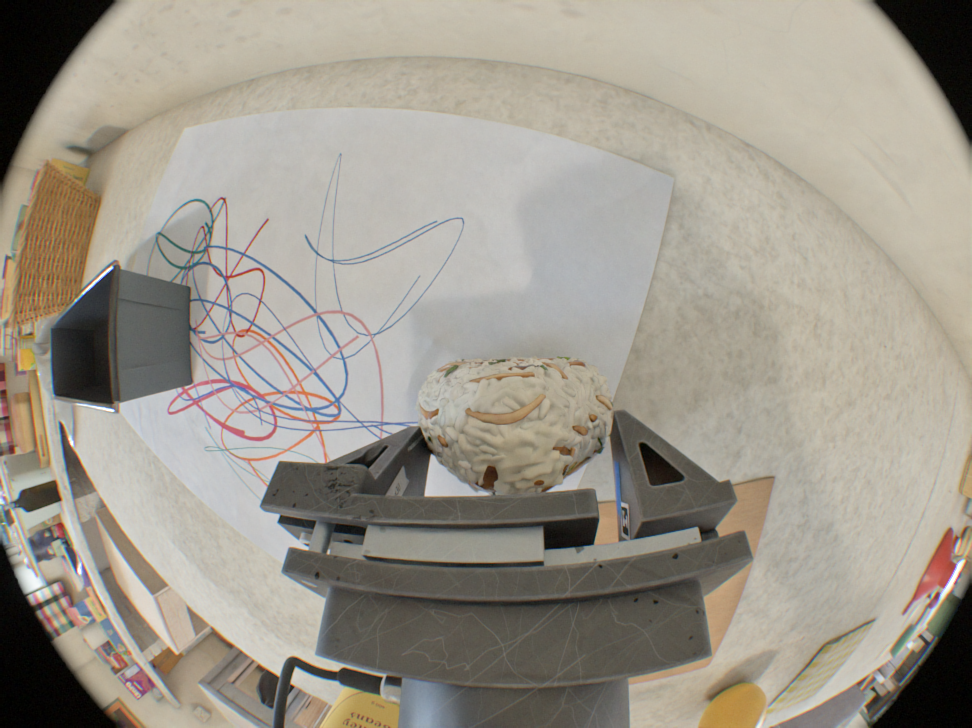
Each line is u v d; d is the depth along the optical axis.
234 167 0.172
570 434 0.107
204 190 0.177
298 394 0.172
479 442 0.099
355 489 0.079
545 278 0.155
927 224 0.064
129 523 0.222
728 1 0.053
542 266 0.155
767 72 0.079
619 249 0.151
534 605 0.056
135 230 0.192
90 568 0.361
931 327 0.115
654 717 0.162
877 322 0.130
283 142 0.167
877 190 0.088
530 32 0.121
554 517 0.067
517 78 0.151
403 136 0.158
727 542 0.053
